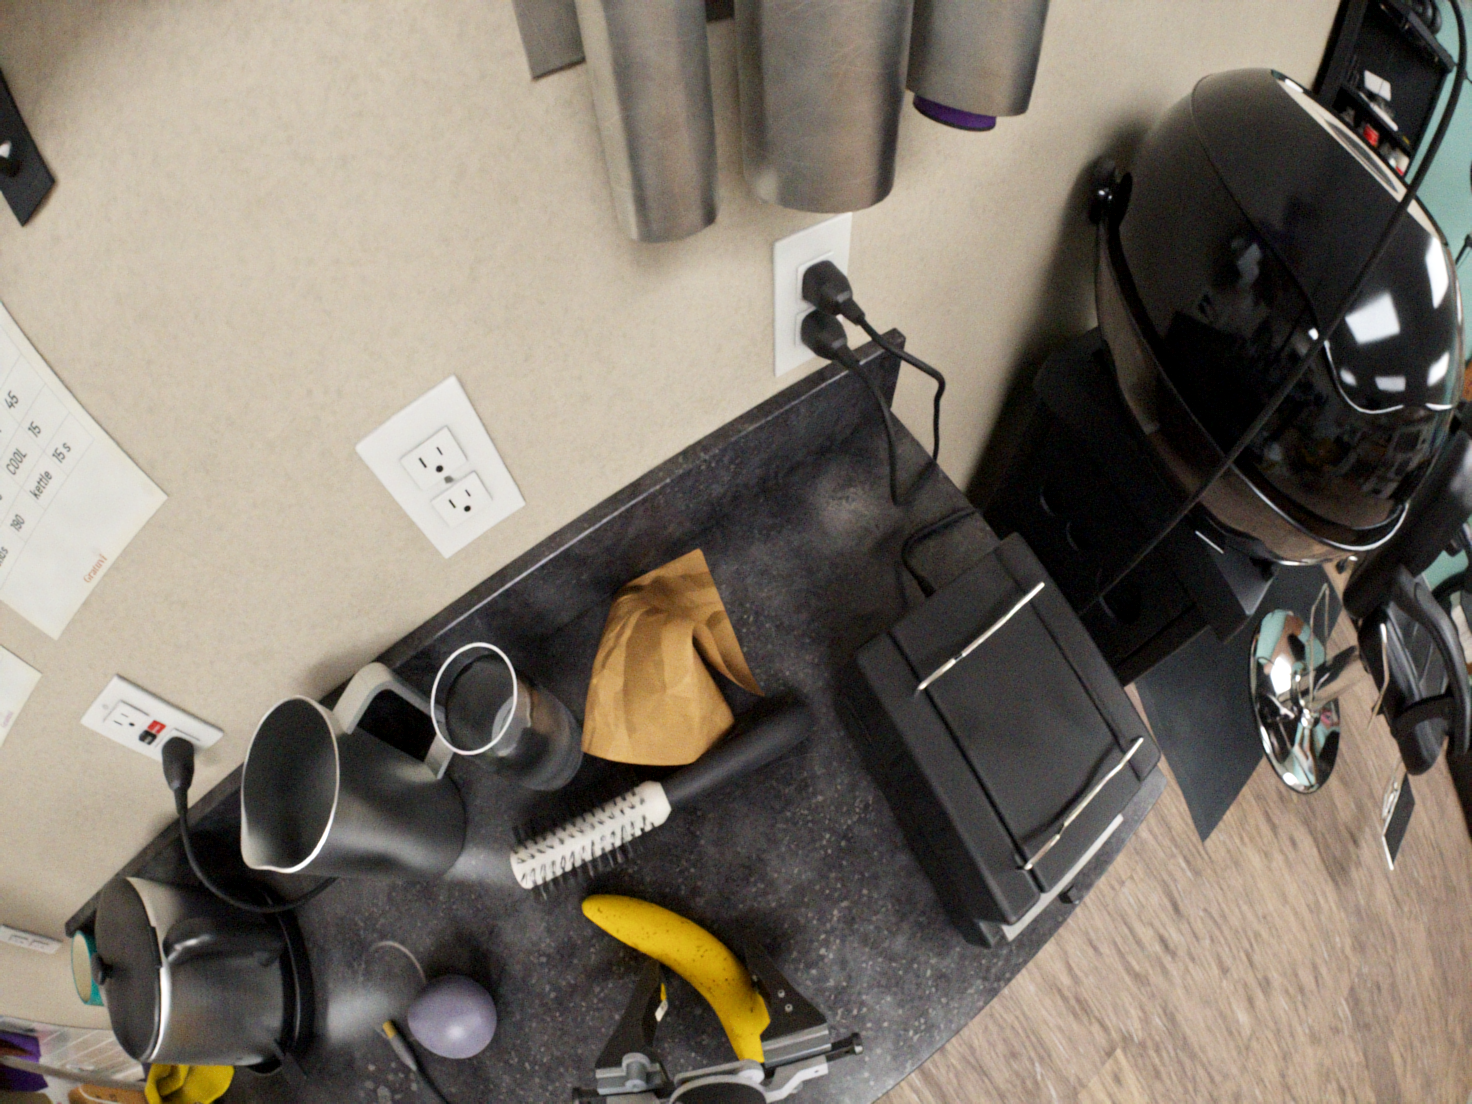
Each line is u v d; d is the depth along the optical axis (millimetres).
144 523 178
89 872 241
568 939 357
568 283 275
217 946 222
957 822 270
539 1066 312
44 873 187
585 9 137
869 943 345
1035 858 244
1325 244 201
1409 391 178
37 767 160
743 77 186
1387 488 227
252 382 191
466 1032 283
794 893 366
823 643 448
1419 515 520
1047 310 659
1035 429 675
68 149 62
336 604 313
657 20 139
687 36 149
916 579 441
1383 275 169
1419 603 514
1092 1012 912
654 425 395
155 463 170
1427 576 1057
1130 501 539
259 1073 260
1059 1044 893
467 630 391
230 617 255
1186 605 516
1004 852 259
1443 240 137
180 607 222
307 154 148
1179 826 1069
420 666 383
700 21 150
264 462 220
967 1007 314
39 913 188
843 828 384
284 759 287
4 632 115
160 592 206
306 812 300
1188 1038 809
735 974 319
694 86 165
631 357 338
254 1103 257
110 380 130
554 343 296
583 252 267
